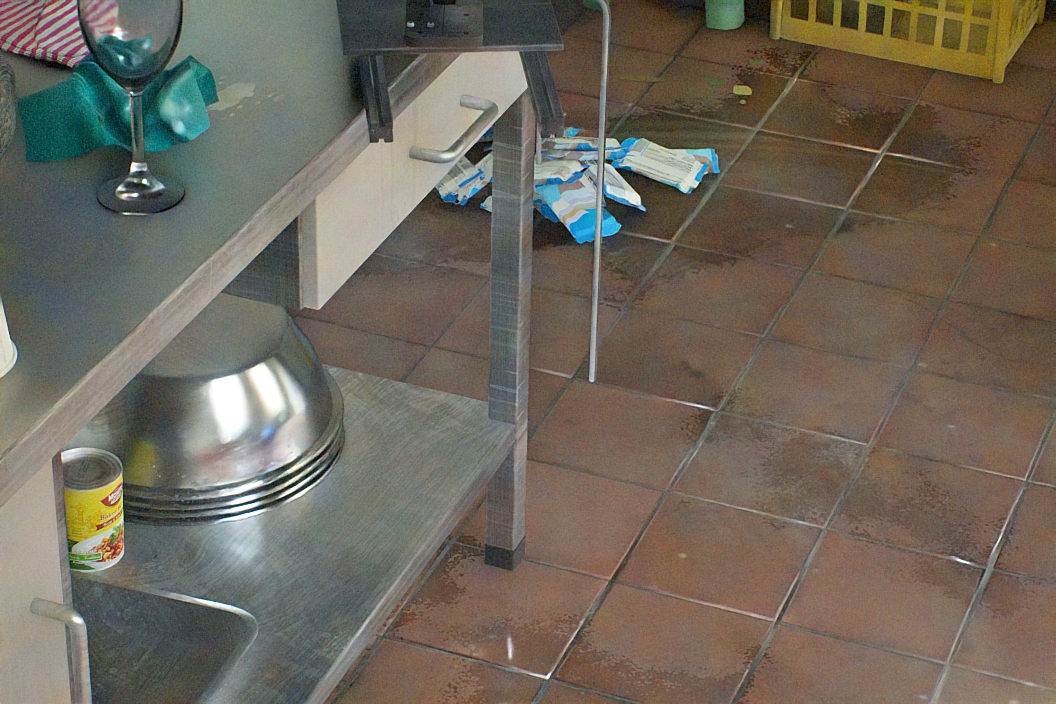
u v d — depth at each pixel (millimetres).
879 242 3827
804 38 4403
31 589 1954
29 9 2452
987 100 4241
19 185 2185
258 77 2373
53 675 2016
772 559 3148
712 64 4330
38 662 1989
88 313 2011
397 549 2798
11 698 1960
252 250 2164
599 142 2544
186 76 2230
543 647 2990
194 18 2479
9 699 1957
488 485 3066
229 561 2772
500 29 2410
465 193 3862
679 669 2963
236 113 2310
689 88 4250
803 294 3690
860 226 3867
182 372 2809
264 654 2639
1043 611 3072
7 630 1932
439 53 2465
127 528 2818
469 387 3461
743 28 4457
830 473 3309
